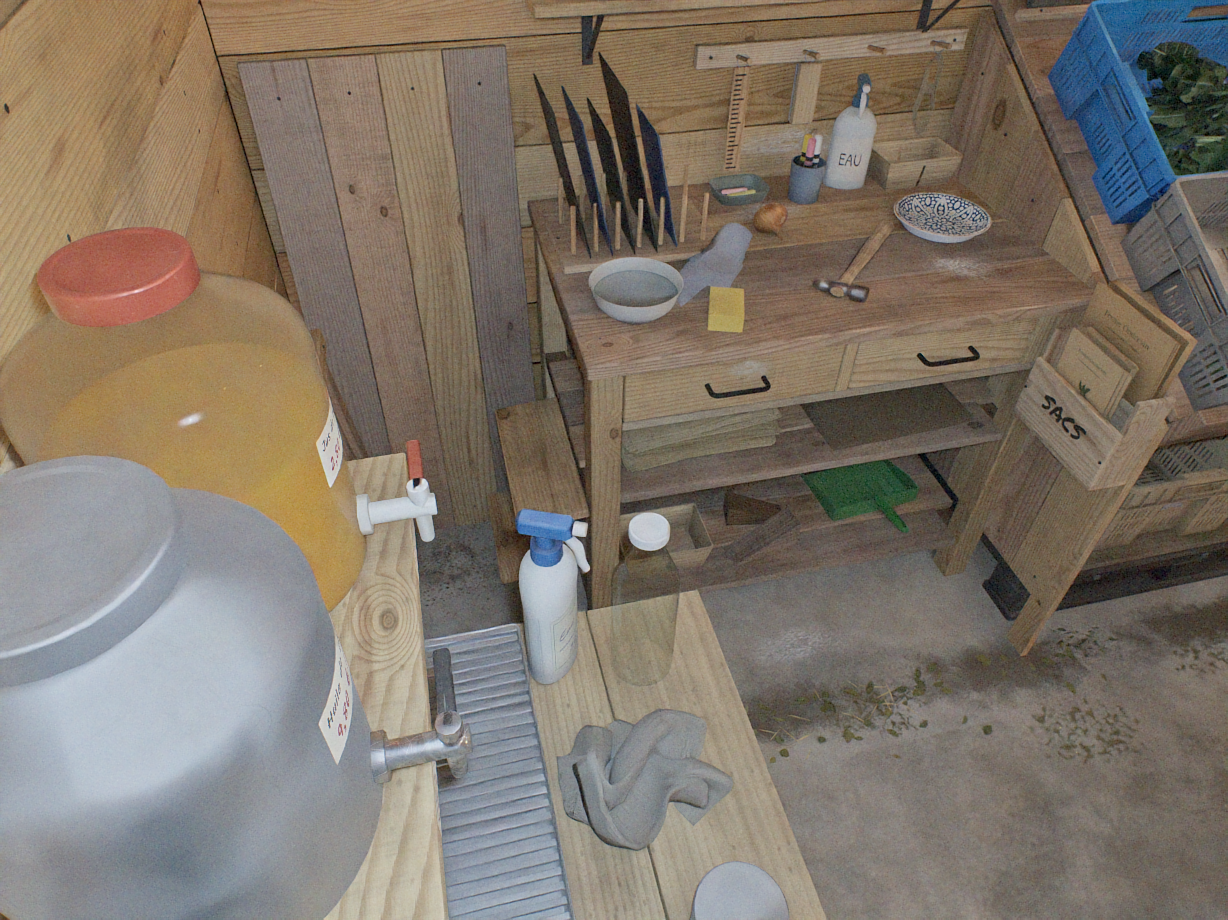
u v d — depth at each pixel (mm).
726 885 718
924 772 1788
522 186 1846
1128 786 1768
